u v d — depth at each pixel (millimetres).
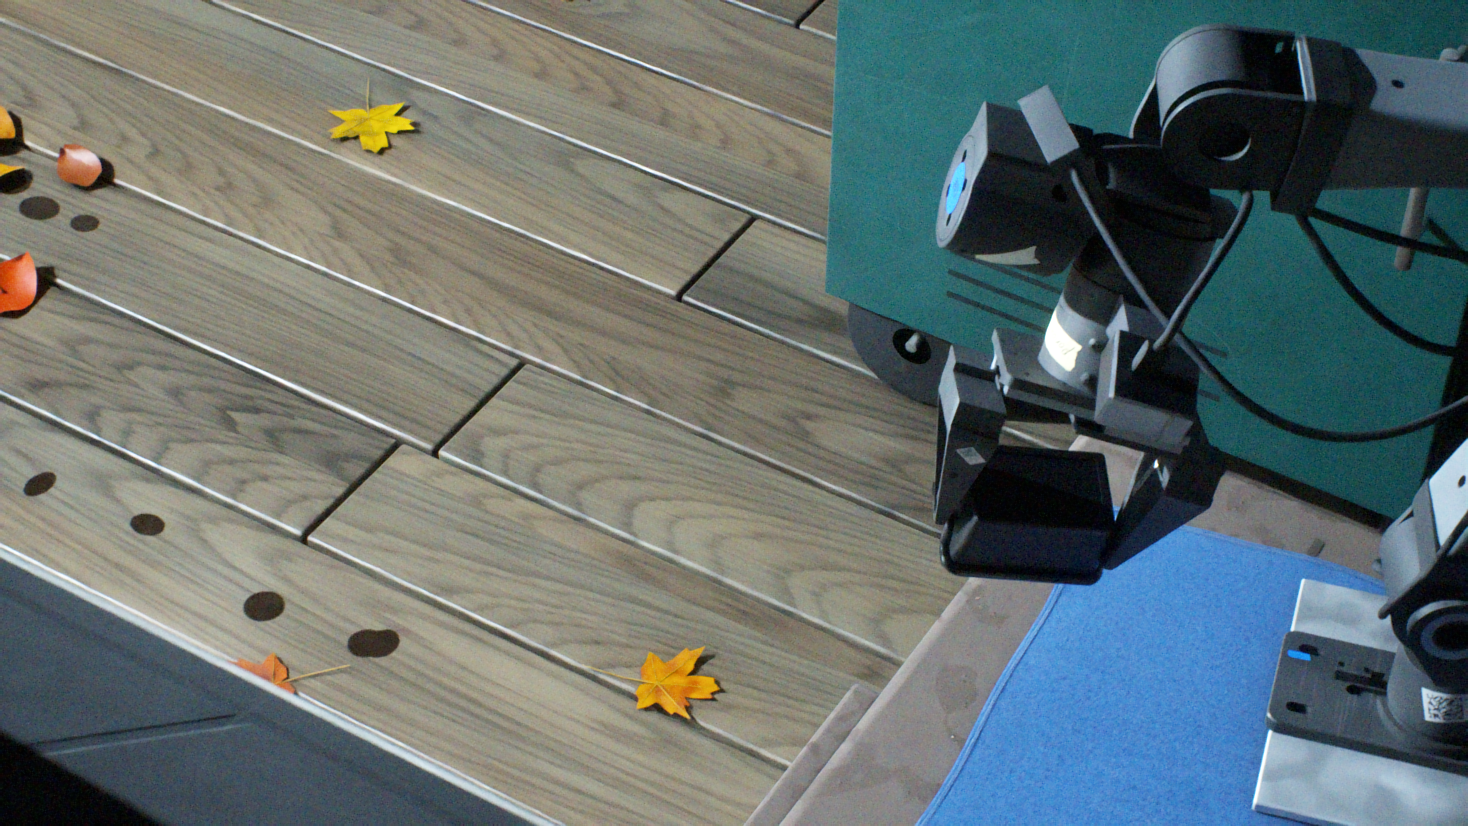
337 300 2732
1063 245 1370
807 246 2800
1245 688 1668
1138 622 1705
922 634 2425
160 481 2549
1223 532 1763
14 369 2655
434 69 3006
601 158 2898
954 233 1370
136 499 2532
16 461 2565
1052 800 1605
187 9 3080
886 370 2624
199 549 2488
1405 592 1524
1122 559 1482
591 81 2994
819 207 2845
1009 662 1680
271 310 2720
